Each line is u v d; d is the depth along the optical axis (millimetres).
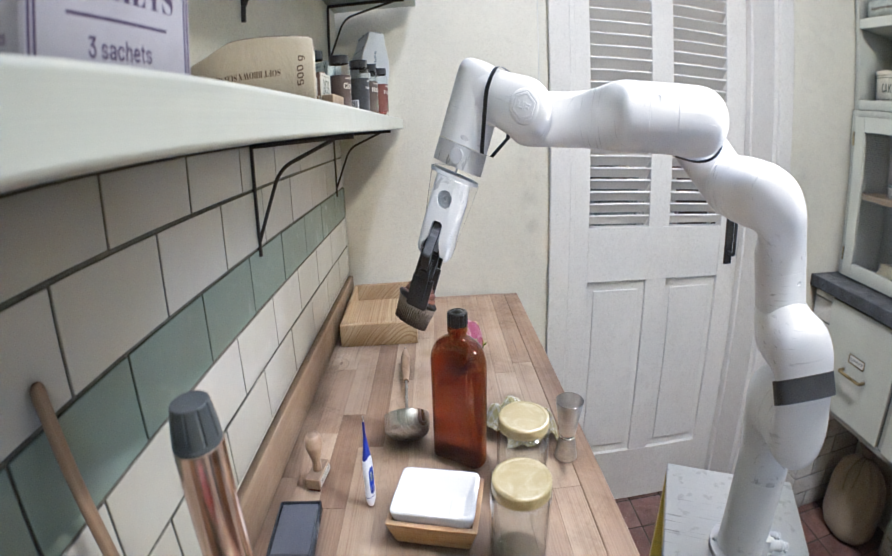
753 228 543
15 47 84
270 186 728
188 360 449
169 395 406
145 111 115
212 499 173
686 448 1813
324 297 1085
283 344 773
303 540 555
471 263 1432
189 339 454
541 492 486
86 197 291
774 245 534
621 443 1806
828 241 1439
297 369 846
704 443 1811
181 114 136
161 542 362
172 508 389
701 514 785
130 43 130
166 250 413
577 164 1521
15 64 64
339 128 403
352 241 1408
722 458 1708
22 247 224
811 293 1489
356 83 862
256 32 660
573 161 1361
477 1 1247
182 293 443
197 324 474
